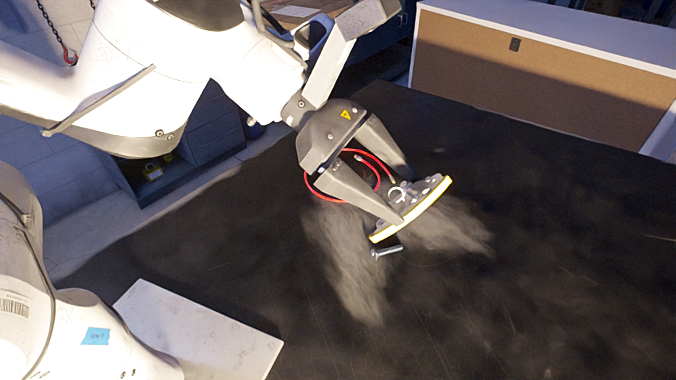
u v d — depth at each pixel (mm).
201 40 262
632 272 629
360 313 588
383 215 358
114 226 2016
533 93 1632
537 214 748
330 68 316
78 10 1739
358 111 388
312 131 337
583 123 1495
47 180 1940
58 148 1918
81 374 336
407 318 578
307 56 338
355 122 374
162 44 251
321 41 340
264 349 537
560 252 669
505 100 1772
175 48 256
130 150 302
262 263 676
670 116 1236
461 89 1984
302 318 585
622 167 858
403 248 691
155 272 669
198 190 853
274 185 857
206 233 742
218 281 648
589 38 1442
